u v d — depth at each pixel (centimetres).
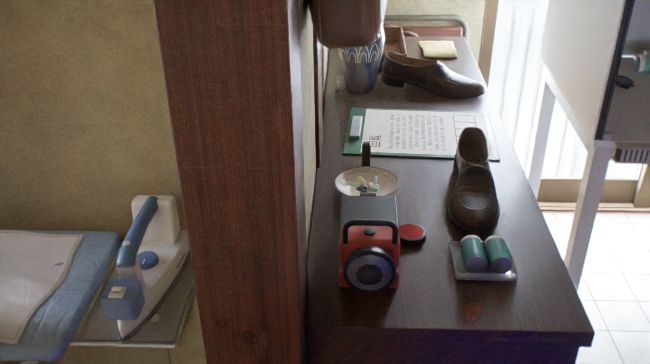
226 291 83.3
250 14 64.5
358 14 87.0
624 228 265.1
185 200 76.4
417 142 137.7
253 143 72.0
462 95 156.6
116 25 117.7
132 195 136.6
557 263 102.5
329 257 104.8
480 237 108.8
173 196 124.1
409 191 121.7
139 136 129.2
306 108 102.0
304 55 96.7
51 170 134.4
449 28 233.0
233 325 86.3
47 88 124.8
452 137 139.4
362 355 94.9
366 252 92.3
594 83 158.3
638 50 207.3
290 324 85.7
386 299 95.9
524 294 96.3
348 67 157.7
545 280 99.0
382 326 91.1
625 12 142.9
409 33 215.9
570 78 177.4
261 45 66.1
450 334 90.9
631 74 195.5
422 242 107.3
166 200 122.0
